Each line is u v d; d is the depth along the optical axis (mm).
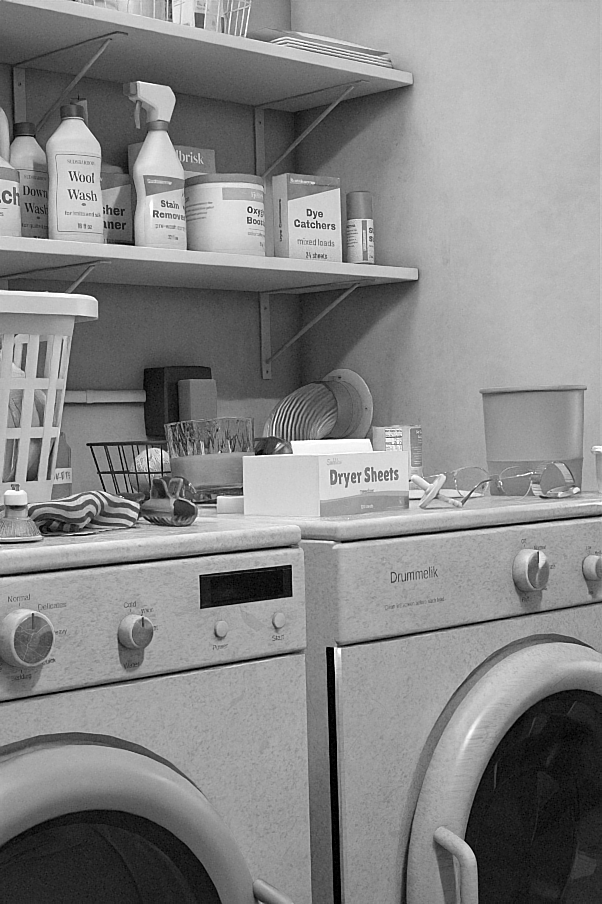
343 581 1678
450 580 1802
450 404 2700
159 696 1515
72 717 1442
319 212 2642
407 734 1753
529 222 2569
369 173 2817
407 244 2758
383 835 1724
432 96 2707
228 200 2489
